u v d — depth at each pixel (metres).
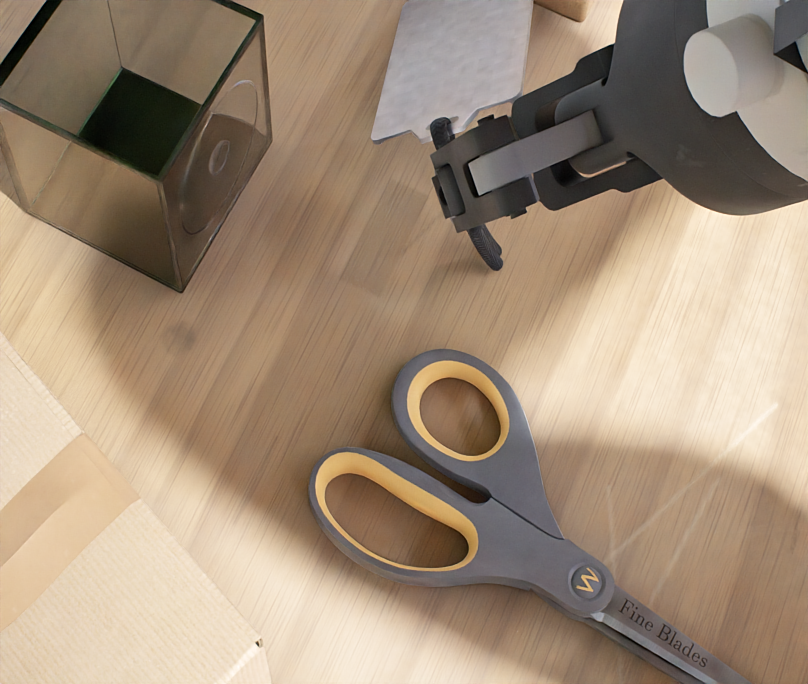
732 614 0.499
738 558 0.508
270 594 0.497
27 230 0.557
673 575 0.505
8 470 0.455
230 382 0.531
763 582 0.504
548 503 0.515
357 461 0.506
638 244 0.563
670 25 0.343
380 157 0.576
